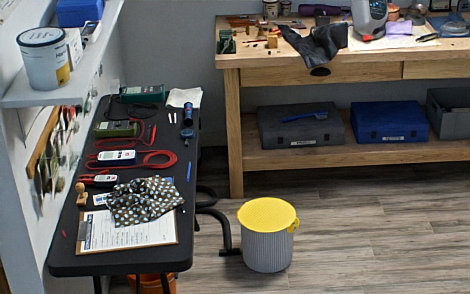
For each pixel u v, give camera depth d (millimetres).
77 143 2540
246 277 2993
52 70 1714
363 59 3085
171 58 3717
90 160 2513
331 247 3152
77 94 1712
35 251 1941
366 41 3152
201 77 3784
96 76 2961
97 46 2000
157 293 2726
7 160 1758
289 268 3034
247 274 3010
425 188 3546
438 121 3500
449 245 3128
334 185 3604
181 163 2470
